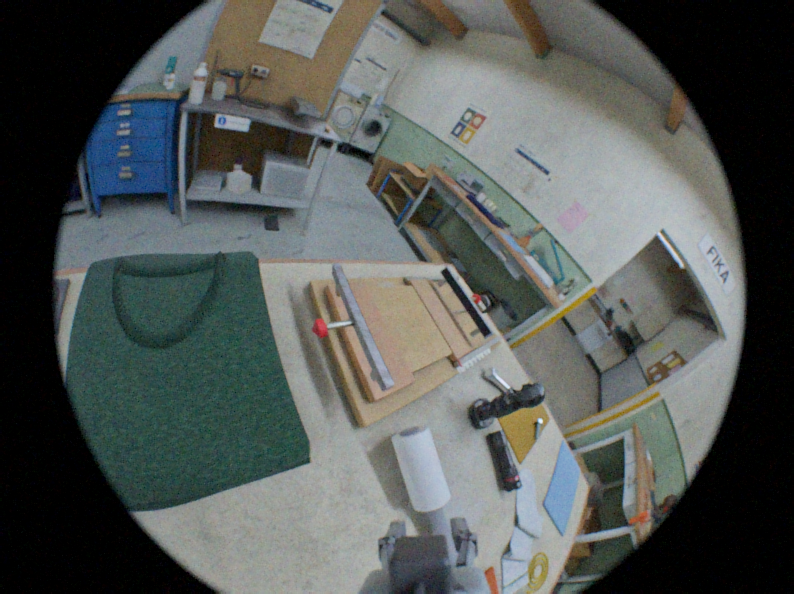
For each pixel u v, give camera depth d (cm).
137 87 41.4
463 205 200.4
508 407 30.5
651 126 96.5
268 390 18.6
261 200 143.7
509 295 240.3
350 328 31.6
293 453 16.3
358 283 38.6
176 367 14.6
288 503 16.4
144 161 72.8
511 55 182.6
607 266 159.1
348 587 11.7
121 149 54.9
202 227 123.0
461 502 25.0
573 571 59.7
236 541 10.6
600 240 161.8
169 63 47.0
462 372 43.8
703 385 76.9
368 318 34.7
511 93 199.7
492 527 23.4
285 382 20.2
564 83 149.8
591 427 165.5
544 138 185.7
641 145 111.6
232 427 14.7
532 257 190.6
